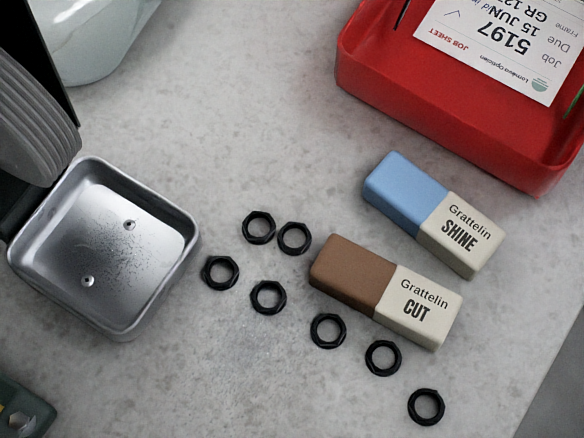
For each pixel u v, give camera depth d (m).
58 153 0.431
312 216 0.596
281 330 0.568
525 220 0.597
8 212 0.502
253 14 0.652
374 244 0.590
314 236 0.591
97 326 0.542
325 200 0.600
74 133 0.434
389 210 0.583
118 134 0.616
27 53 0.463
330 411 0.551
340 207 0.599
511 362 0.563
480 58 0.631
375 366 0.553
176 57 0.638
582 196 0.603
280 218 0.595
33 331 0.566
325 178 0.606
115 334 0.541
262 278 0.581
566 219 0.597
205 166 0.608
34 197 0.565
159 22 0.648
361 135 0.618
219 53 0.640
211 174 0.606
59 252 0.581
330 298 0.576
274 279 0.580
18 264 0.573
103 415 0.548
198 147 0.613
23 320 0.569
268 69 0.636
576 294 0.579
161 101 0.626
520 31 0.639
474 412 0.551
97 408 0.550
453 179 0.607
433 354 0.564
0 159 0.466
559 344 0.567
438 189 0.576
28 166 0.440
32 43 0.446
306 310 0.573
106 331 0.541
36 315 0.570
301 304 0.575
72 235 0.585
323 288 0.566
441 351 0.565
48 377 0.556
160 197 0.572
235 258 0.585
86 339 0.565
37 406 0.534
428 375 0.559
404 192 0.575
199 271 0.582
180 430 0.546
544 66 0.629
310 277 0.562
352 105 0.626
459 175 0.608
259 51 0.641
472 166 0.610
